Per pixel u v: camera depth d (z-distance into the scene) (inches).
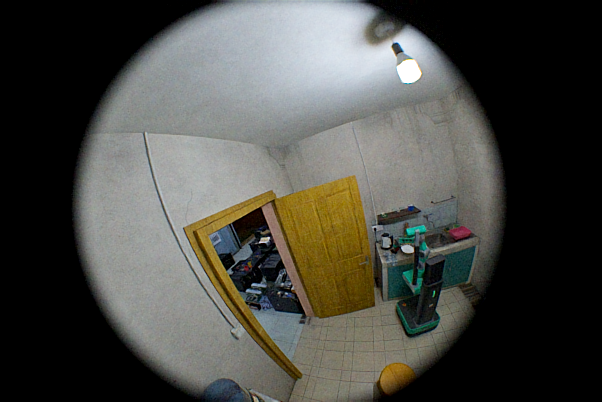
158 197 24.90
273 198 66.26
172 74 13.75
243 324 34.65
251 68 19.72
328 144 82.21
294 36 14.66
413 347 39.34
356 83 32.67
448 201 63.37
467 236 49.40
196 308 25.59
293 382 42.44
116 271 14.40
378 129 69.48
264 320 90.35
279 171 85.05
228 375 23.41
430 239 68.32
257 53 16.61
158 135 25.85
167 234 25.22
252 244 207.23
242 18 9.73
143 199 21.82
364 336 57.44
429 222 71.10
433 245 66.50
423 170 65.83
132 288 15.90
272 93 30.06
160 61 10.61
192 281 27.25
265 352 37.67
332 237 66.66
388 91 39.65
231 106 29.68
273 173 77.39
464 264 48.59
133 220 19.35
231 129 42.00
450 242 53.65
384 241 76.08
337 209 63.19
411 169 68.59
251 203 52.61
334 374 43.06
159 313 18.36
